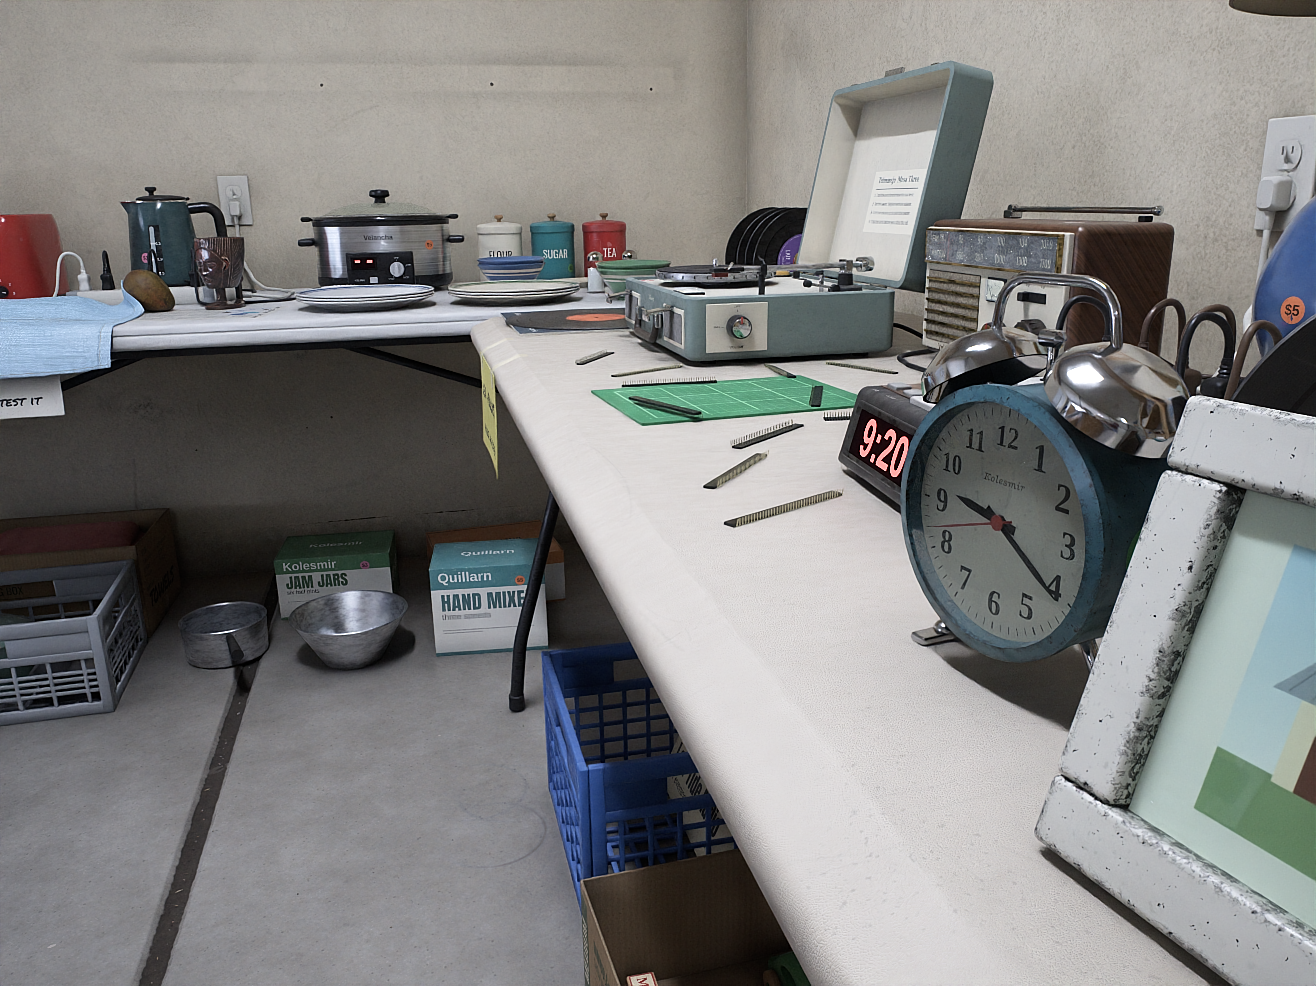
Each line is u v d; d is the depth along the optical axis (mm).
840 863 318
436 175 2546
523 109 2551
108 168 2372
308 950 1323
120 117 2349
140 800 1665
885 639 460
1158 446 339
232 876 1472
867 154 1495
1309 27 1021
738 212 2750
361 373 2633
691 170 2690
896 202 1388
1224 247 1154
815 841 331
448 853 1518
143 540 2293
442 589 2139
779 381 1094
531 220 2629
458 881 1455
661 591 540
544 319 1674
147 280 1937
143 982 1279
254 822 1601
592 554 640
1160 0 1217
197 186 2426
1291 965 236
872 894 302
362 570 2383
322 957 1310
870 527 616
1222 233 1155
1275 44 1062
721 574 543
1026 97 1494
